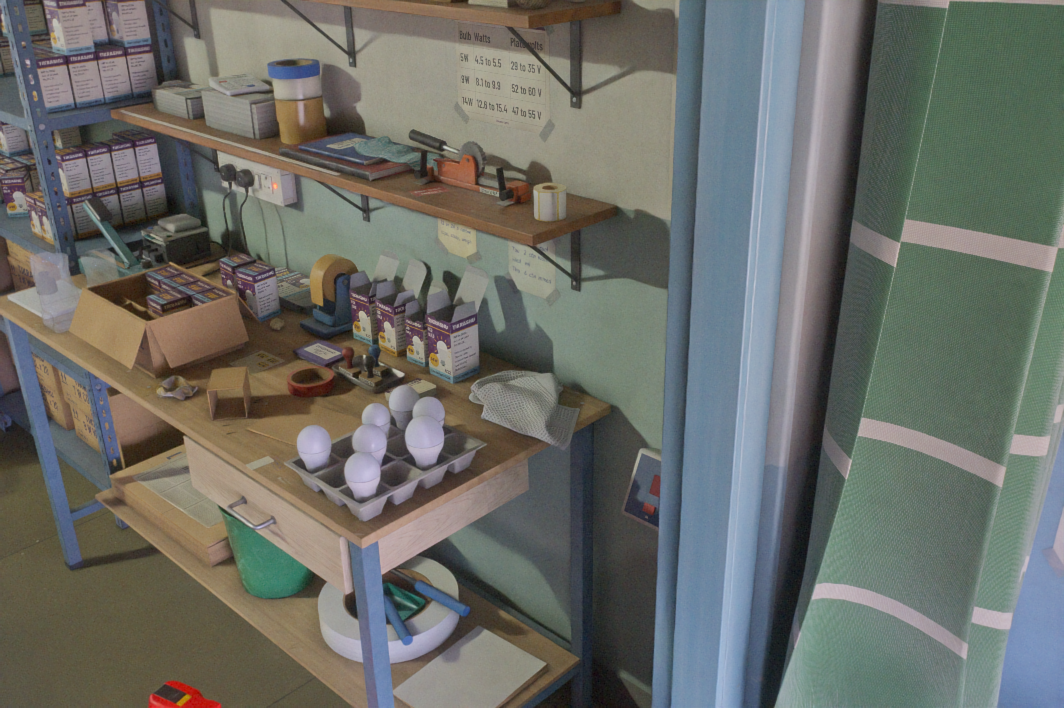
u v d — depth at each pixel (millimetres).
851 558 1138
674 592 1180
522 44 1929
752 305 979
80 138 3331
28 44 2532
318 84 2327
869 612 1159
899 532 1090
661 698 1256
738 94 902
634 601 2218
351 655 2315
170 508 2762
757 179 920
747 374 1009
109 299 2369
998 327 934
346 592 1799
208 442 1956
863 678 1178
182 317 2195
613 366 2035
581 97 1873
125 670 2563
